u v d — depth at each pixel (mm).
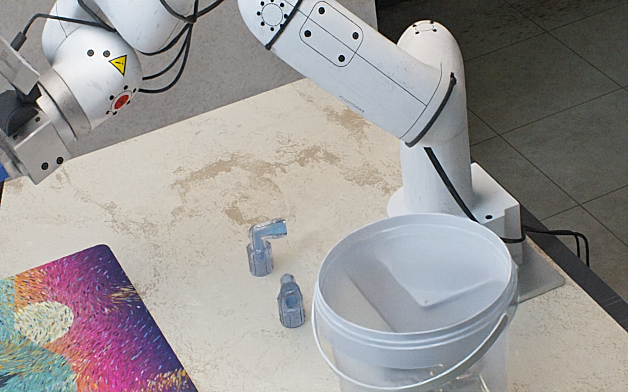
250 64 3019
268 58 3030
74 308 2010
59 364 1923
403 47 1821
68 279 2062
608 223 3398
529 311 1899
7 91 1850
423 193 1893
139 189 2222
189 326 1958
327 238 2071
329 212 2118
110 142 2958
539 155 3641
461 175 1890
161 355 1912
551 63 3966
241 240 2092
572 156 3621
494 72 3965
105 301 2014
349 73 1711
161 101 2970
